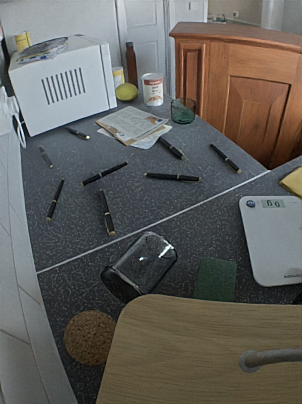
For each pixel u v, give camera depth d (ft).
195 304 0.690
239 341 0.596
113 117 2.710
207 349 0.590
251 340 0.593
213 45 2.957
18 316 0.890
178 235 1.605
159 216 1.725
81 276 1.416
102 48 2.310
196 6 6.223
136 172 2.063
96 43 2.373
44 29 2.996
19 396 0.534
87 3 3.022
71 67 2.286
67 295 1.326
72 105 2.575
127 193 1.896
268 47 2.793
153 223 1.685
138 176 2.027
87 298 1.315
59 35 3.179
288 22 7.652
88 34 3.391
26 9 2.642
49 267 1.457
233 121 3.785
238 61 3.053
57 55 2.129
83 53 2.249
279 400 0.454
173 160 2.153
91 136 2.512
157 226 1.665
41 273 1.427
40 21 2.879
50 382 0.806
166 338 0.621
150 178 2.003
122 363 0.571
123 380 0.536
